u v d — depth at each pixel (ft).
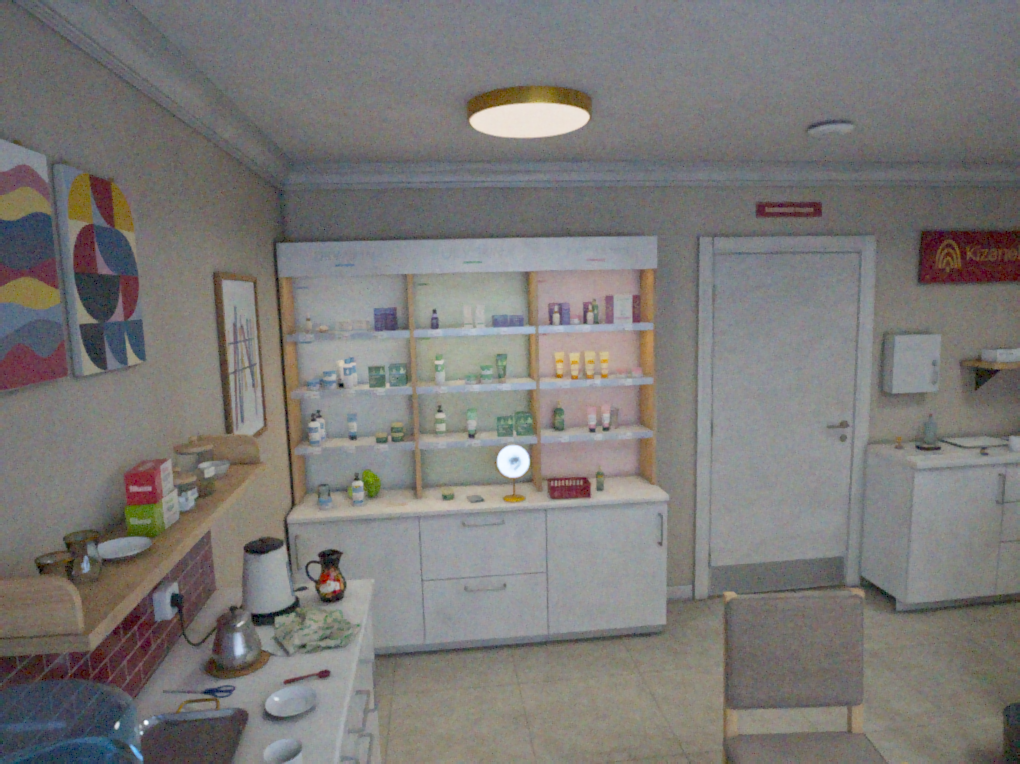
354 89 7.260
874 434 13.170
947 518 11.922
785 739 6.541
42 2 4.237
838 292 12.683
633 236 11.298
